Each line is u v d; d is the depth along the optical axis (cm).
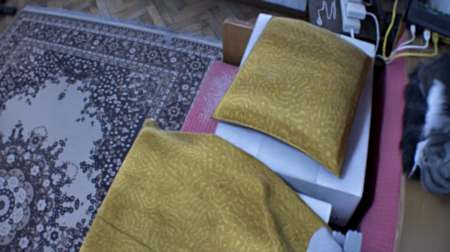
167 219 84.6
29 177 160.8
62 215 151.1
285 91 90.8
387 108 102.3
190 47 202.0
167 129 173.9
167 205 85.5
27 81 193.3
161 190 87.3
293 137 88.7
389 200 80.9
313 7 134.3
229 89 96.7
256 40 113.7
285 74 93.3
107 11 223.3
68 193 156.7
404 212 66.3
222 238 82.8
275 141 94.7
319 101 88.9
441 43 91.7
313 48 97.7
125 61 197.9
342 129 88.3
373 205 90.4
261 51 99.0
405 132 72.1
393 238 71.6
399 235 64.1
